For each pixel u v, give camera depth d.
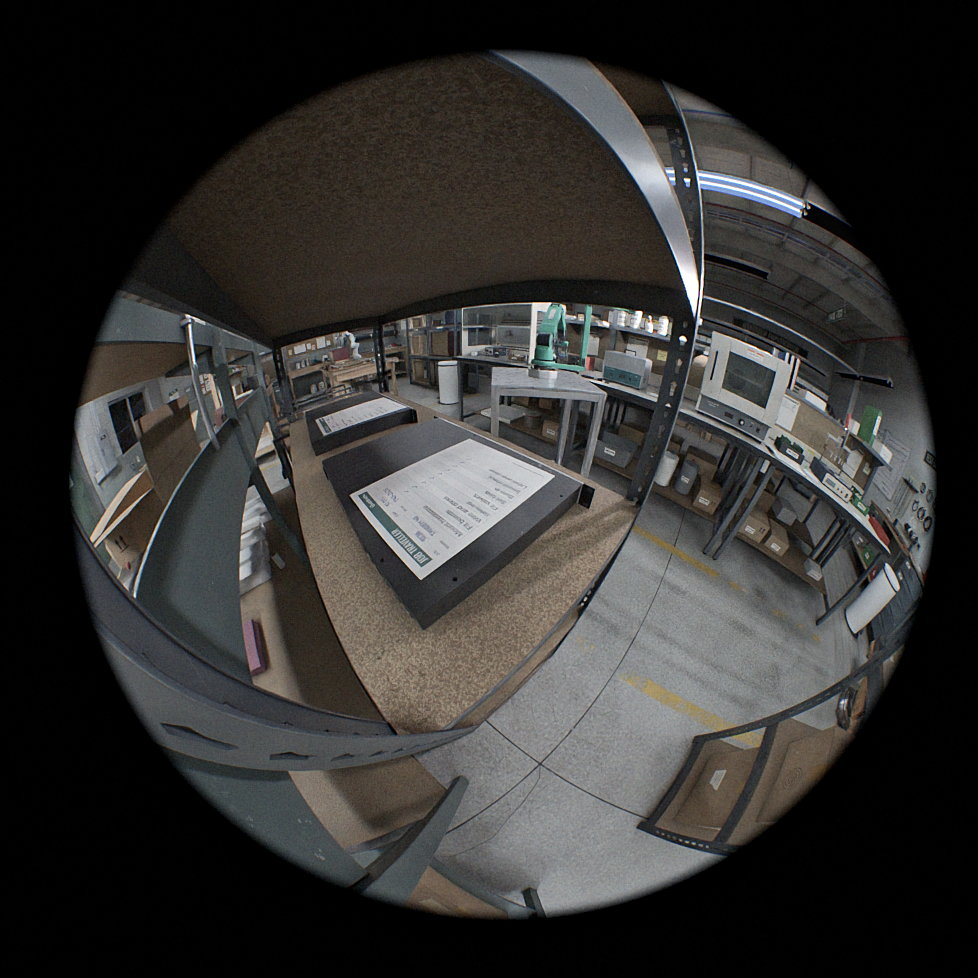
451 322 3.732
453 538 0.297
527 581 0.300
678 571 1.309
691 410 1.281
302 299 0.260
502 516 0.334
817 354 1.852
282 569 0.973
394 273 0.273
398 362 6.229
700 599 1.110
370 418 0.648
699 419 1.127
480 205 0.104
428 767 0.488
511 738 0.631
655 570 1.335
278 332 0.487
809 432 0.869
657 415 0.348
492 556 0.279
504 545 0.293
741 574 1.199
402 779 0.351
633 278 0.242
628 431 2.480
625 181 0.051
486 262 0.265
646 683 0.775
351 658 0.192
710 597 1.107
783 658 0.565
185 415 0.408
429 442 0.516
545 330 1.206
